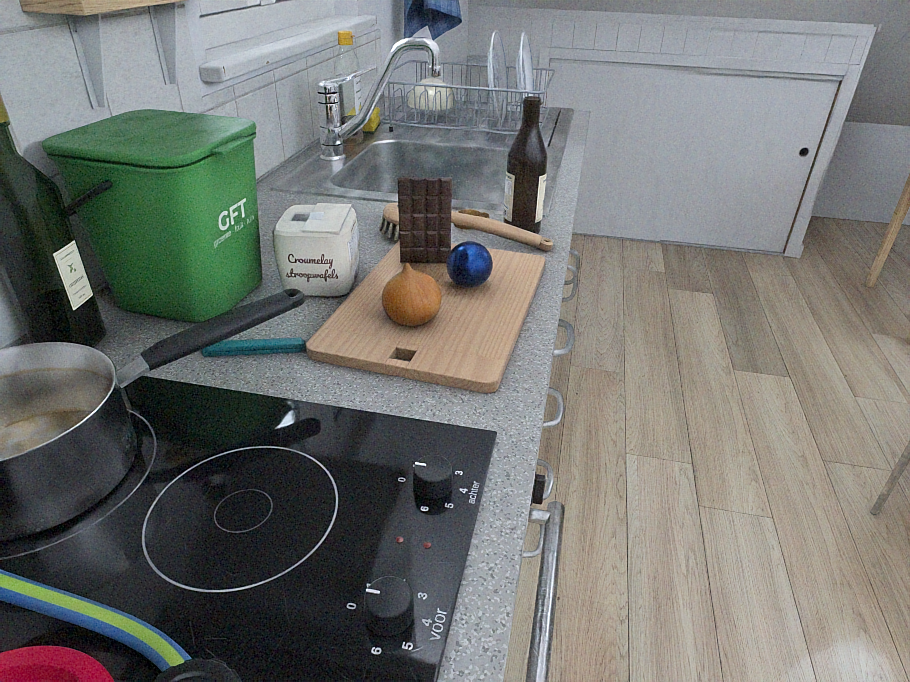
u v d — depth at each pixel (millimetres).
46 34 690
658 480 1794
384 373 674
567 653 1356
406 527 496
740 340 2433
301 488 528
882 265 2774
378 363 669
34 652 297
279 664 401
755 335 2467
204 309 740
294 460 555
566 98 2922
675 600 1470
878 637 1404
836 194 3471
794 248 3063
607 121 2939
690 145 2939
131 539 480
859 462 1876
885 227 3438
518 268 863
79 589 443
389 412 622
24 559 463
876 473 1839
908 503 1743
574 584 1501
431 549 478
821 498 1751
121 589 444
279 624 424
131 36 815
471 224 941
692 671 1329
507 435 597
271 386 653
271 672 397
